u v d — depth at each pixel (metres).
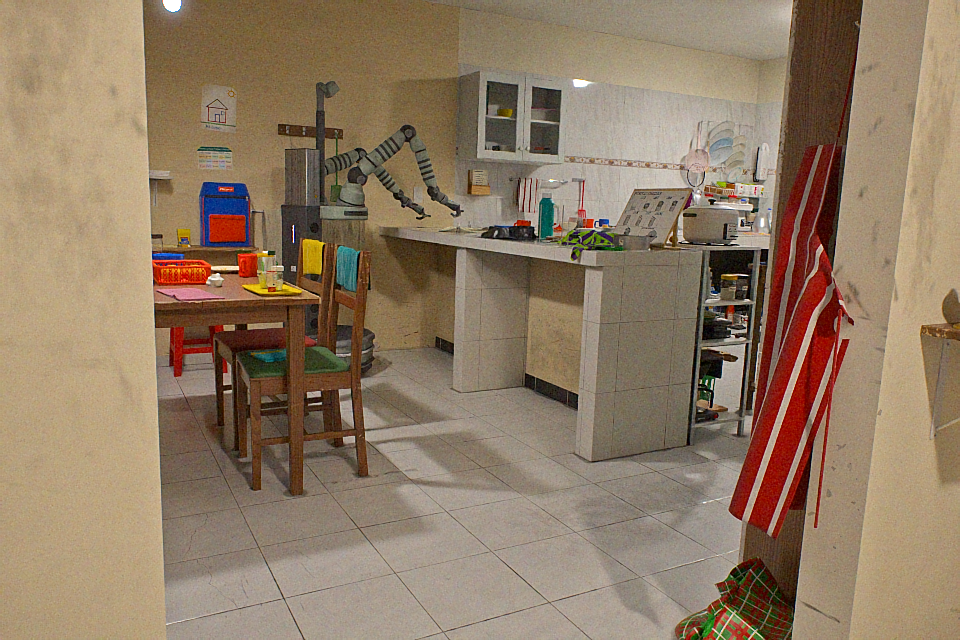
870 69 1.291
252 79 4.611
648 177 6.264
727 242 3.394
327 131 4.873
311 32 4.738
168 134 4.431
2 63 0.620
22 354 0.661
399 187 5.195
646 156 6.217
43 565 0.696
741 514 1.486
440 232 4.415
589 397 3.125
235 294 2.550
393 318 5.333
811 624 1.452
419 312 5.425
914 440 1.382
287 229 4.317
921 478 1.415
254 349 3.101
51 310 0.666
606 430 3.150
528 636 1.850
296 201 4.264
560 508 2.643
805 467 1.548
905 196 1.250
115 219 0.679
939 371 1.381
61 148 0.650
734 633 1.624
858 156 1.319
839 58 1.664
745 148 6.758
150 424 0.722
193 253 4.606
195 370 4.541
